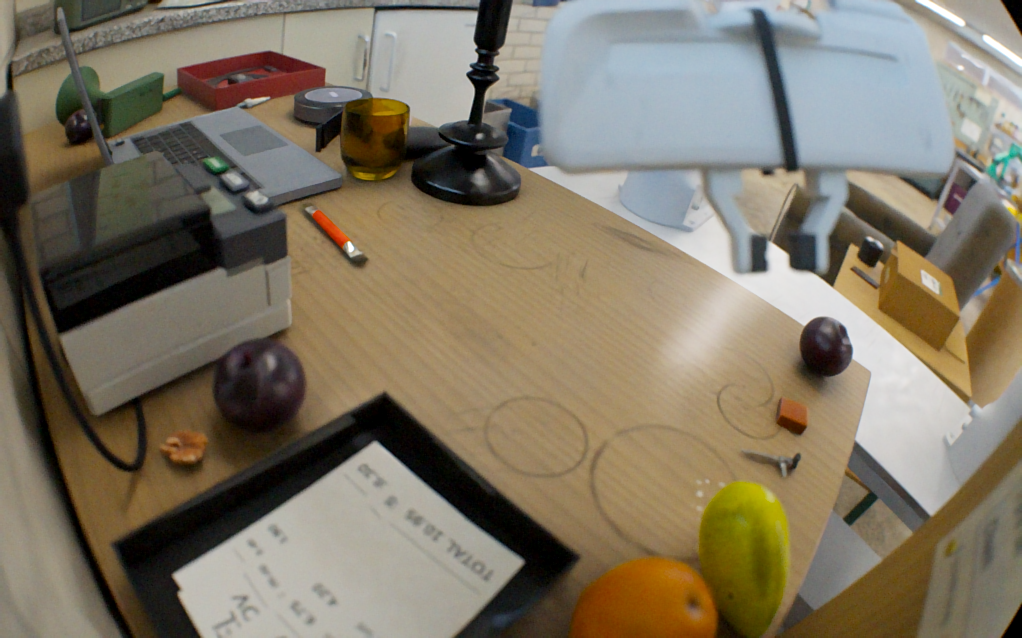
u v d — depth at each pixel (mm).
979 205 1052
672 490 324
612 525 298
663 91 191
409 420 339
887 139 172
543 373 394
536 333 429
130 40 752
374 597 230
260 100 782
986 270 1019
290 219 507
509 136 2191
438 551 257
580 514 302
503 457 328
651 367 418
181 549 232
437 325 417
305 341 378
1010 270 1491
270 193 507
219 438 296
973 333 1740
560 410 367
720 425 378
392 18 1214
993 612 86
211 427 301
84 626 152
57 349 313
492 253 512
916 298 905
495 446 334
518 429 348
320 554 246
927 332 907
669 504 315
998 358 1554
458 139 564
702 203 998
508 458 328
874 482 551
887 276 1033
